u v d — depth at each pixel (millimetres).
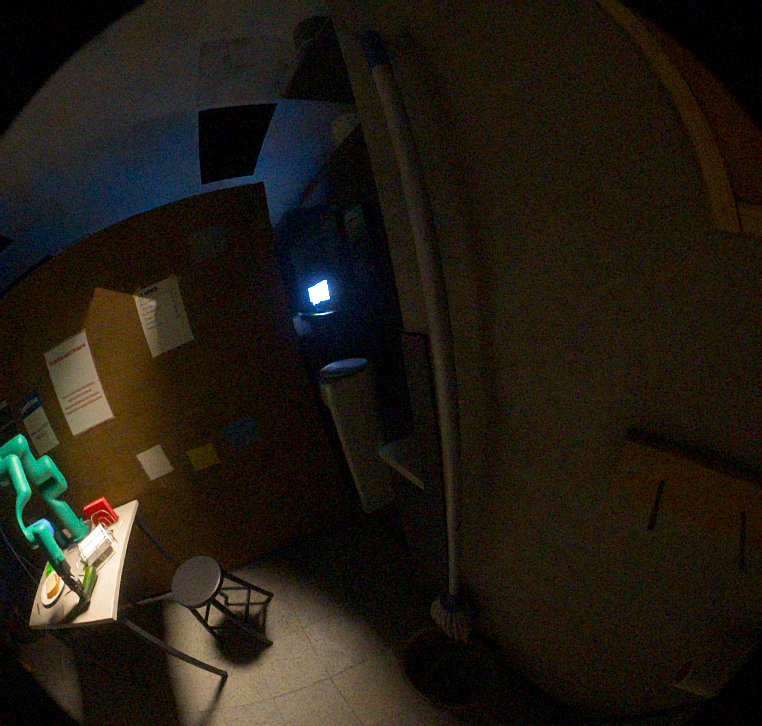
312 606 985
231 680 516
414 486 635
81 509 627
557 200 148
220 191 792
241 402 1089
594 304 163
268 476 1228
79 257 493
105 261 587
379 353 2950
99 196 838
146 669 368
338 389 1275
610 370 169
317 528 1460
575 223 146
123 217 1355
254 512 1216
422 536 723
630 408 159
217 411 1033
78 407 624
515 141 143
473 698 355
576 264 162
